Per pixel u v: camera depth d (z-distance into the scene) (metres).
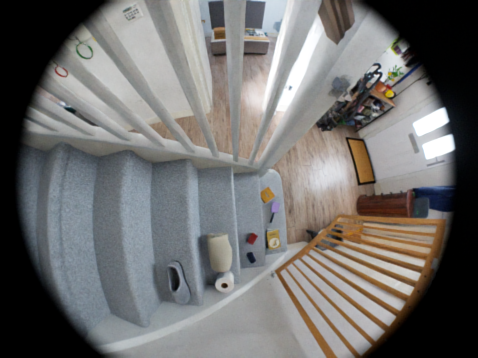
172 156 0.533
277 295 0.503
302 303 0.398
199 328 0.307
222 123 1.532
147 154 0.468
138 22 0.328
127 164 0.381
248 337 0.264
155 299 0.378
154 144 0.426
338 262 0.434
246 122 1.534
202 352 0.193
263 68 1.831
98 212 0.331
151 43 0.526
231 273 0.628
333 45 0.106
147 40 0.489
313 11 0.062
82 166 0.295
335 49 0.107
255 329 0.301
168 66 0.789
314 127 1.536
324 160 1.428
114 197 0.345
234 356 0.183
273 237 1.019
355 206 1.292
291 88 1.130
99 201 0.341
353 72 0.125
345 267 0.380
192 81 0.200
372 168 1.394
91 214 0.323
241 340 0.252
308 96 0.227
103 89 0.144
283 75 0.190
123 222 0.334
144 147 0.403
